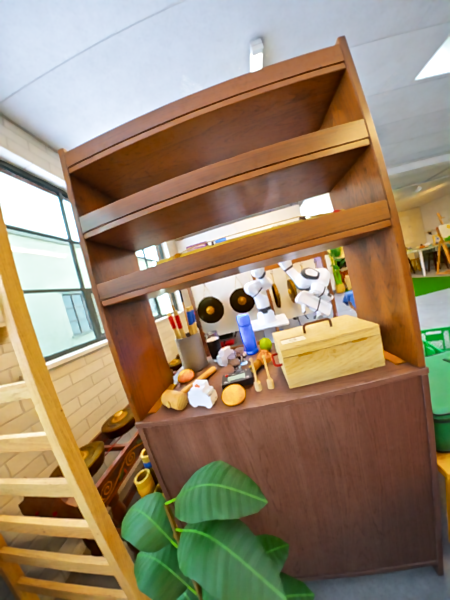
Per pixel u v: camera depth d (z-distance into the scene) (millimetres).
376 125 1624
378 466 413
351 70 341
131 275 434
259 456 443
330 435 418
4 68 641
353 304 2277
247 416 436
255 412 432
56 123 927
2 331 356
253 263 415
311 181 468
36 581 456
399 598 406
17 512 544
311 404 416
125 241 535
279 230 389
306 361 449
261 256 400
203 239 2948
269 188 454
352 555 444
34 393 350
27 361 345
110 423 849
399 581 435
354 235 376
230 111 394
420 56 1020
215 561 196
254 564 195
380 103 1364
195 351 735
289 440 430
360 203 443
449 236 3886
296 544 459
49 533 406
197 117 389
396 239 366
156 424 461
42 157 987
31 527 412
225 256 406
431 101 1426
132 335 537
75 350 1030
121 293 441
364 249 479
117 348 465
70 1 536
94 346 1054
